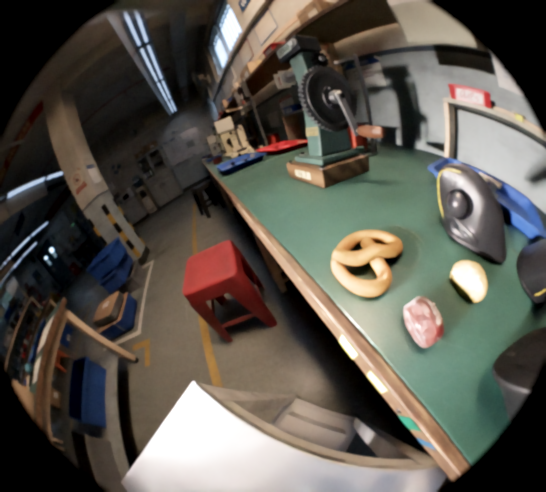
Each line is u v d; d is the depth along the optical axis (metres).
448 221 0.132
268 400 0.265
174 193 4.491
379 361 0.087
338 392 0.534
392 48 0.187
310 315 0.885
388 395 0.071
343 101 0.207
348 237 0.170
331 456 0.067
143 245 2.113
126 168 3.630
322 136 0.272
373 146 0.395
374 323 0.109
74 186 0.984
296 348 0.764
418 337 0.076
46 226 2.337
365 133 0.227
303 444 0.091
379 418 0.366
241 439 0.090
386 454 0.073
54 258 3.056
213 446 0.082
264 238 0.242
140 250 1.974
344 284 0.138
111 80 0.908
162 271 1.675
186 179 4.808
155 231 2.892
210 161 1.729
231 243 0.800
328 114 0.233
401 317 0.103
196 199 2.405
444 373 0.054
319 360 0.682
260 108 1.347
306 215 0.251
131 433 0.355
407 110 0.366
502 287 0.056
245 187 0.449
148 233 3.000
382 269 0.128
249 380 0.683
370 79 0.391
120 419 0.421
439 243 0.135
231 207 2.144
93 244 4.002
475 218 0.090
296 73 0.206
